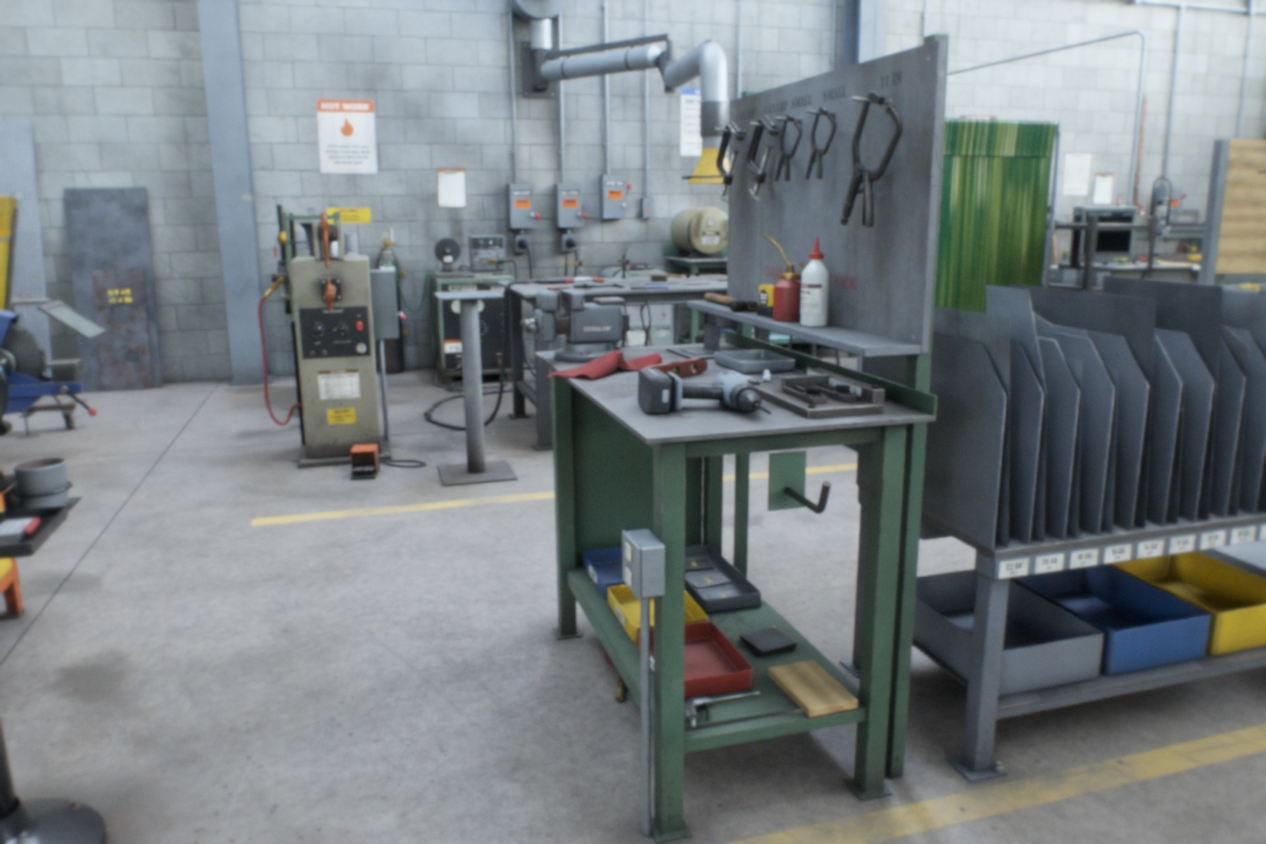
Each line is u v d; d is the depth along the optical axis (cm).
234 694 253.3
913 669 264.4
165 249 708.0
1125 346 209.5
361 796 208.5
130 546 367.4
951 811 201.2
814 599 312.9
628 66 682.0
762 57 808.1
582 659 272.5
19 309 668.9
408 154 743.4
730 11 791.7
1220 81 949.9
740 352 253.6
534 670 266.2
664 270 824.0
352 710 245.1
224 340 733.8
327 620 299.7
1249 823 194.7
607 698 250.5
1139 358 206.8
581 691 254.3
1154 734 229.2
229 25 661.7
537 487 442.8
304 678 262.1
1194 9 922.7
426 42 729.3
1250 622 236.5
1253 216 293.1
